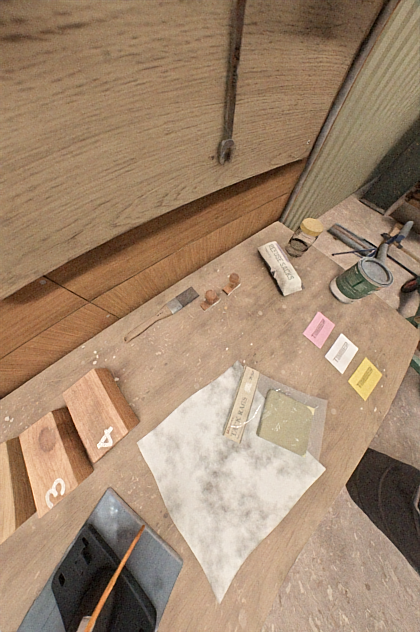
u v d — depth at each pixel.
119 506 0.238
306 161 0.419
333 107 0.296
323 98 0.253
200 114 0.169
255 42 0.139
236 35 0.124
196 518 0.237
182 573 0.205
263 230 0.577
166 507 0.244
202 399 0.329
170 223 0.293
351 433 0.292
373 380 0.336
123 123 0.136
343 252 1.551
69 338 0.343
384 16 0.203
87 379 0.299
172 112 0.152
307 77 0.203
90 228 0.193
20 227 0.143
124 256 0.281
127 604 0.183
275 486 0.257
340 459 0.272
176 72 0.127
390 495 0.582
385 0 0.204
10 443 0.260
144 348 0.380
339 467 0.266
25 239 0.153
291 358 0.367
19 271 0.170
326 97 0.255
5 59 0.079
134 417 0.306
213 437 0.297
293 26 0.146
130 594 0.186
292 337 0.391
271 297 0.444
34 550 0.214
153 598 0.189
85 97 0.108
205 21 0.111
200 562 0.210
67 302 0.270
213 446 0.290
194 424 0.307
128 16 0.091
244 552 0.215
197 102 0.158
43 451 0.246
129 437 0.296
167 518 0.237
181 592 0.196
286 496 0.249
